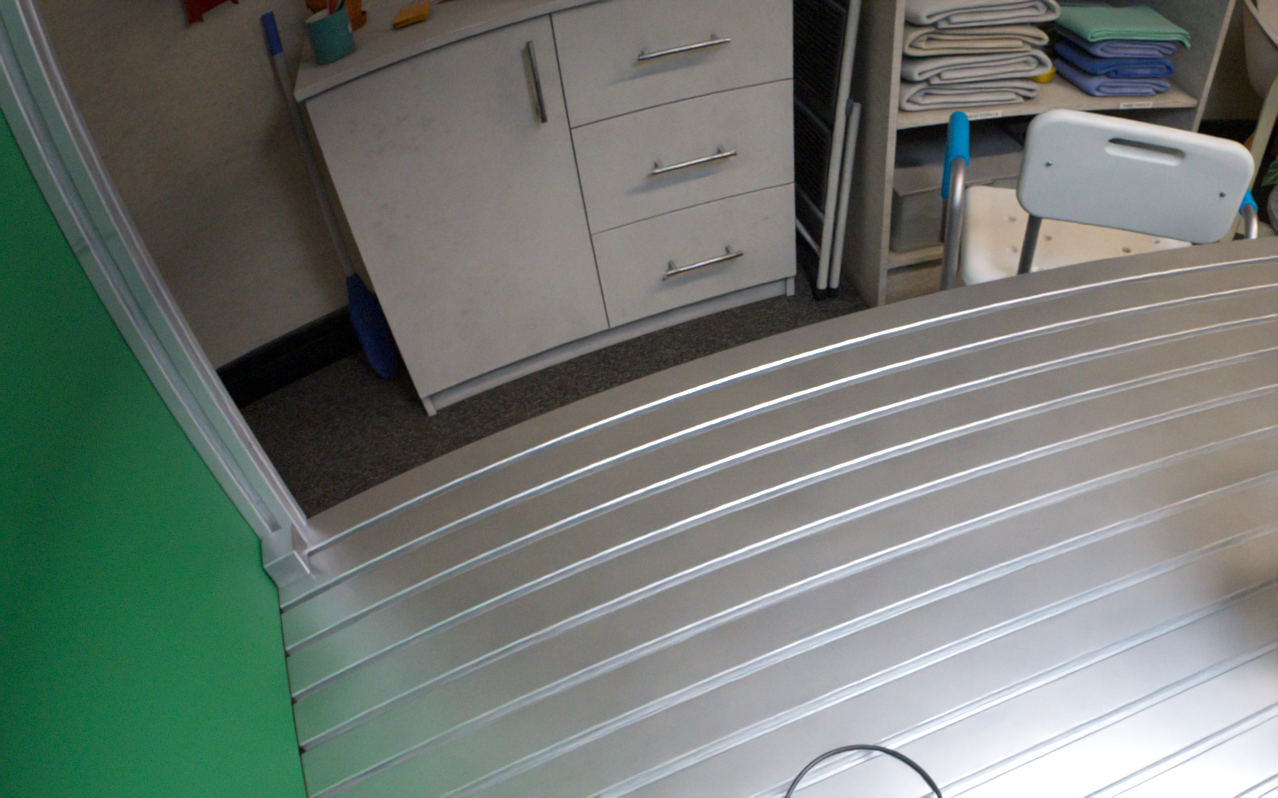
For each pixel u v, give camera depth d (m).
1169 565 0.792
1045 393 0.859
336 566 0.736
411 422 1.748
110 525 0.417
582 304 1.688
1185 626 0.758
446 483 0.777
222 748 0.517
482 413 1.761
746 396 0.833
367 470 1.691
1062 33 1.520
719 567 0.766
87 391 0.401
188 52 0.975
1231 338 0.924
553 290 1.622
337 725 0.675
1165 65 1.556
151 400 0.506
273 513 0.691
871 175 1.627
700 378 0.841
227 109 1.143
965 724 0.707
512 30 1.084
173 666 0.472
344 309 1.724
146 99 0.999
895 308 0.899
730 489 0.785
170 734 0.445
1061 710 0.718
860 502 0.787
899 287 1.904
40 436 0.337
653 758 0.681
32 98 0.264
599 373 1.816
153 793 0.405
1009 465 0.828
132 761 0.390
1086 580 0.769
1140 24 1.466
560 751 0.691
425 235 1.360
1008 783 0.690
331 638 0.706
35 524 0.326
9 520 0.300
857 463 0.810
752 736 0.706
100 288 0.415
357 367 1.822
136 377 0.482
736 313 1.911
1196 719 0.723
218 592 0.579
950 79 1.436
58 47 0.753
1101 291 0.938
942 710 0.711
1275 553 0.799
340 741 0.669
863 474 0.800
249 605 0.641
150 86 0.981
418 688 0.694
